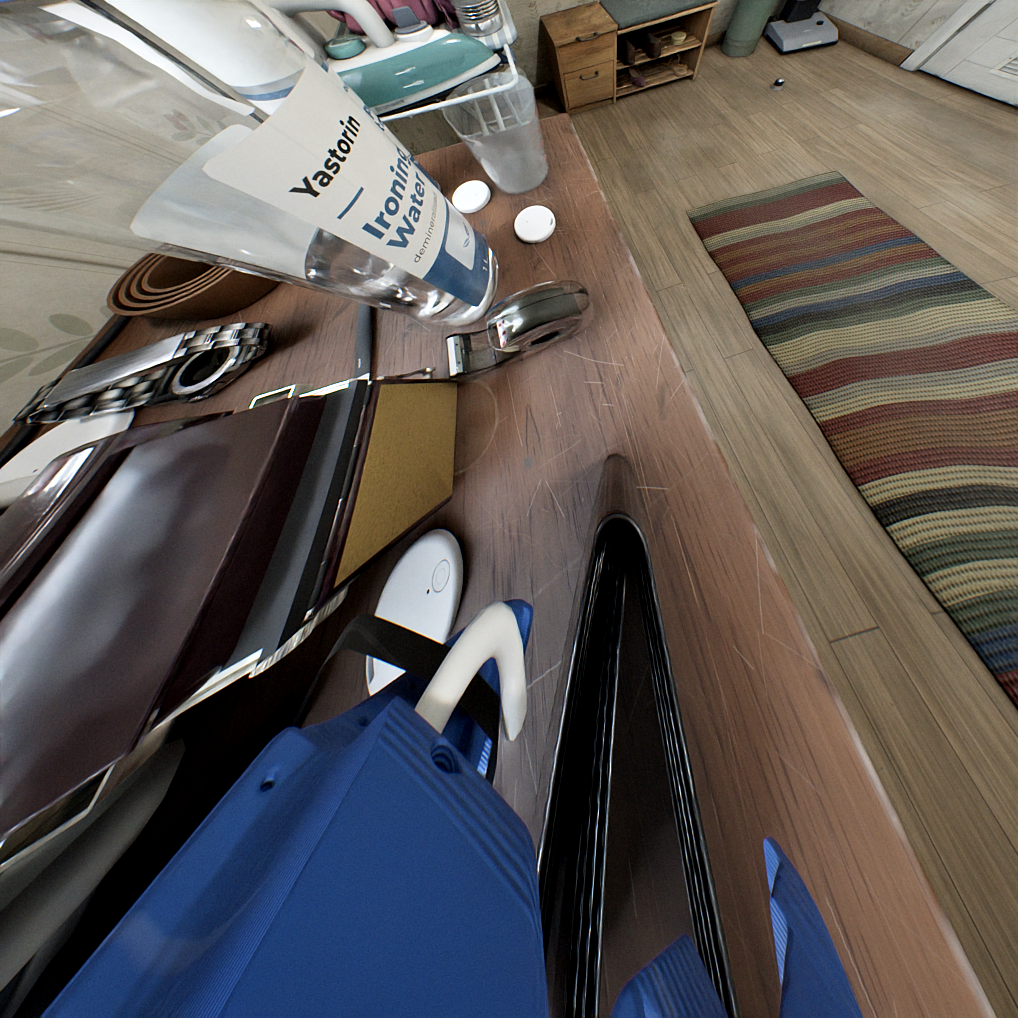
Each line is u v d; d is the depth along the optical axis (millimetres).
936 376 848
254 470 99
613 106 1690
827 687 135
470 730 62
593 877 81
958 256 1019
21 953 105
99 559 92
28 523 93
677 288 1054
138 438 105
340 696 148
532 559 156
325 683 150
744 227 1153
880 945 119
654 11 1340
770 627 140
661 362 196
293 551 99
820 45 1727
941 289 960
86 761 79
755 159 1345
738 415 836
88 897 138
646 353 200
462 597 154
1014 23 1279
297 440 109
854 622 665
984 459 766
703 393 872
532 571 154
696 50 1610
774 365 892
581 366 200
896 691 635
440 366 211
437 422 167
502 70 1651
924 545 701
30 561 92
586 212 272
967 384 837
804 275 1025
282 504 103
